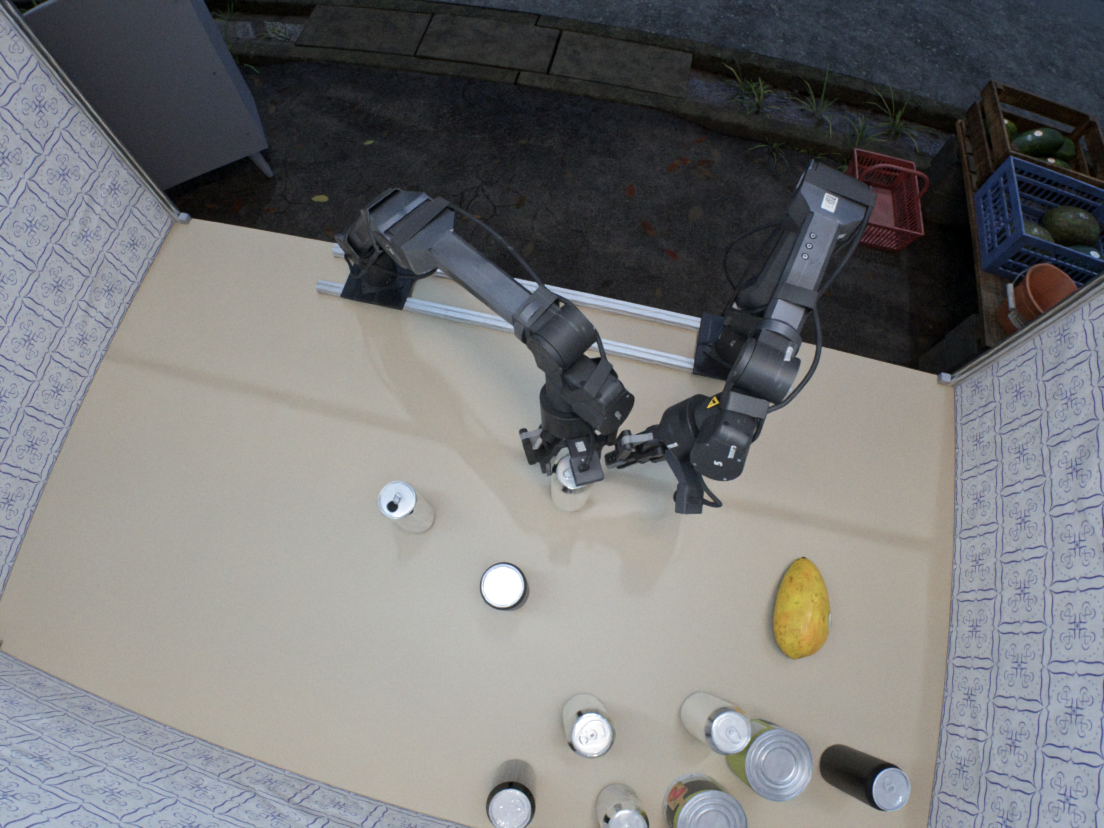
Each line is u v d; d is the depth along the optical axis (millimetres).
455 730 873
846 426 1046
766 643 919
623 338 1102
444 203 728
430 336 1100
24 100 772
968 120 1746
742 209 2111
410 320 1112
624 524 985
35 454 959
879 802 693
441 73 2275
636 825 728
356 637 918
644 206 2108
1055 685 659
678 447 694
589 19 2371
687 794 774
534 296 647
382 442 1030
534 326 635
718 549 971
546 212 2094
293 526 977
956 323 1963
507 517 987
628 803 747
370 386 1065
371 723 874
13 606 915
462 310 1097
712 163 2181
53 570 940
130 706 869
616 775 852
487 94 2250
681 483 703
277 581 946
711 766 855
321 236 2056
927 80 2303
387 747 862
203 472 1007
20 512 943
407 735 869
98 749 678
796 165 2191
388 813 794
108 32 1390
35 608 916
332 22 2376
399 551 966
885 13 2460
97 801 549
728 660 910
